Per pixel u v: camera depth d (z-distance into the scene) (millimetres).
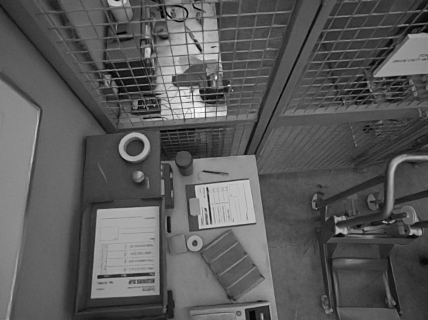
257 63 2751
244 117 1349
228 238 1296
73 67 897
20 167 664
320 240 1990
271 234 2199
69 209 930
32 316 700
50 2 899
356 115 1361
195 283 1249
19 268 630
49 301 777
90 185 998
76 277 895
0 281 577
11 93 651
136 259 907
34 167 714
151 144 1049
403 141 1786
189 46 1722
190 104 1582
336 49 2531
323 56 2771
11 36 695
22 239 647
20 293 662
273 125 1405
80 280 841
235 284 1229
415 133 1655
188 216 1347
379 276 2085
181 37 1747
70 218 933
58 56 823
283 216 2245
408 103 1331
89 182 1002
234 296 1213
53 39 780
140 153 1012
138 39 1408
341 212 2249
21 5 653
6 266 596
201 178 1414
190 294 1234
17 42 717
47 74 851
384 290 2053
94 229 942
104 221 950
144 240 927
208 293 1234
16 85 665
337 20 2473
